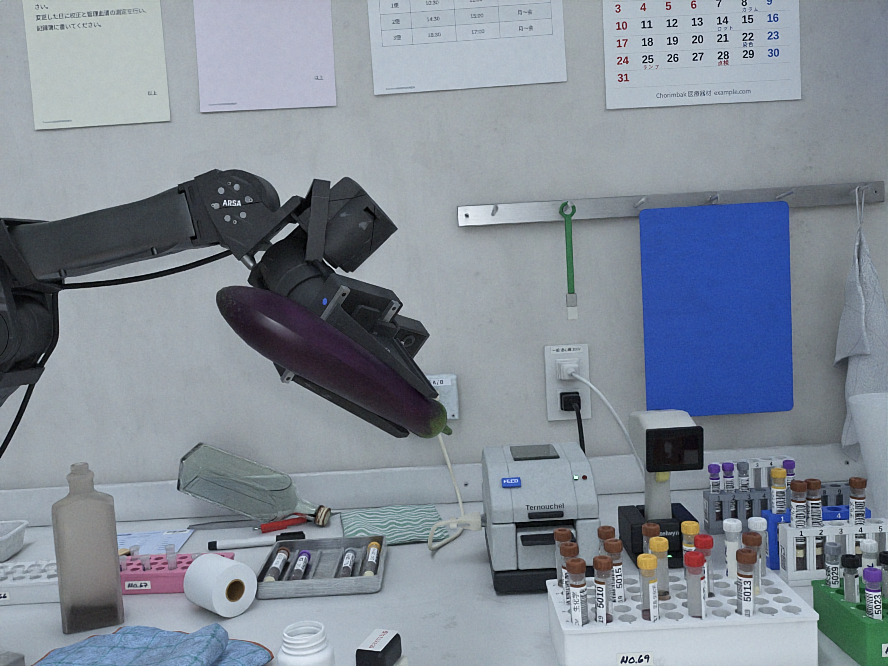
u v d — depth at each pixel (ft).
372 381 2.152
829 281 4.419
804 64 4.327
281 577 3.515
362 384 2.141
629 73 4.325
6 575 3.489
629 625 2.496
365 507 4.450
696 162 4.368
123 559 3.764
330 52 4.320
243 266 4.413
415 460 4.498
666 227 4.238
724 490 3.783
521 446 3.580
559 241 4.402
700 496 4.323
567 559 2.646
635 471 4.432
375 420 2.294
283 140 4.360
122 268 4.415
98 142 4.361
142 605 3.331
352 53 4.324
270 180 4.377
